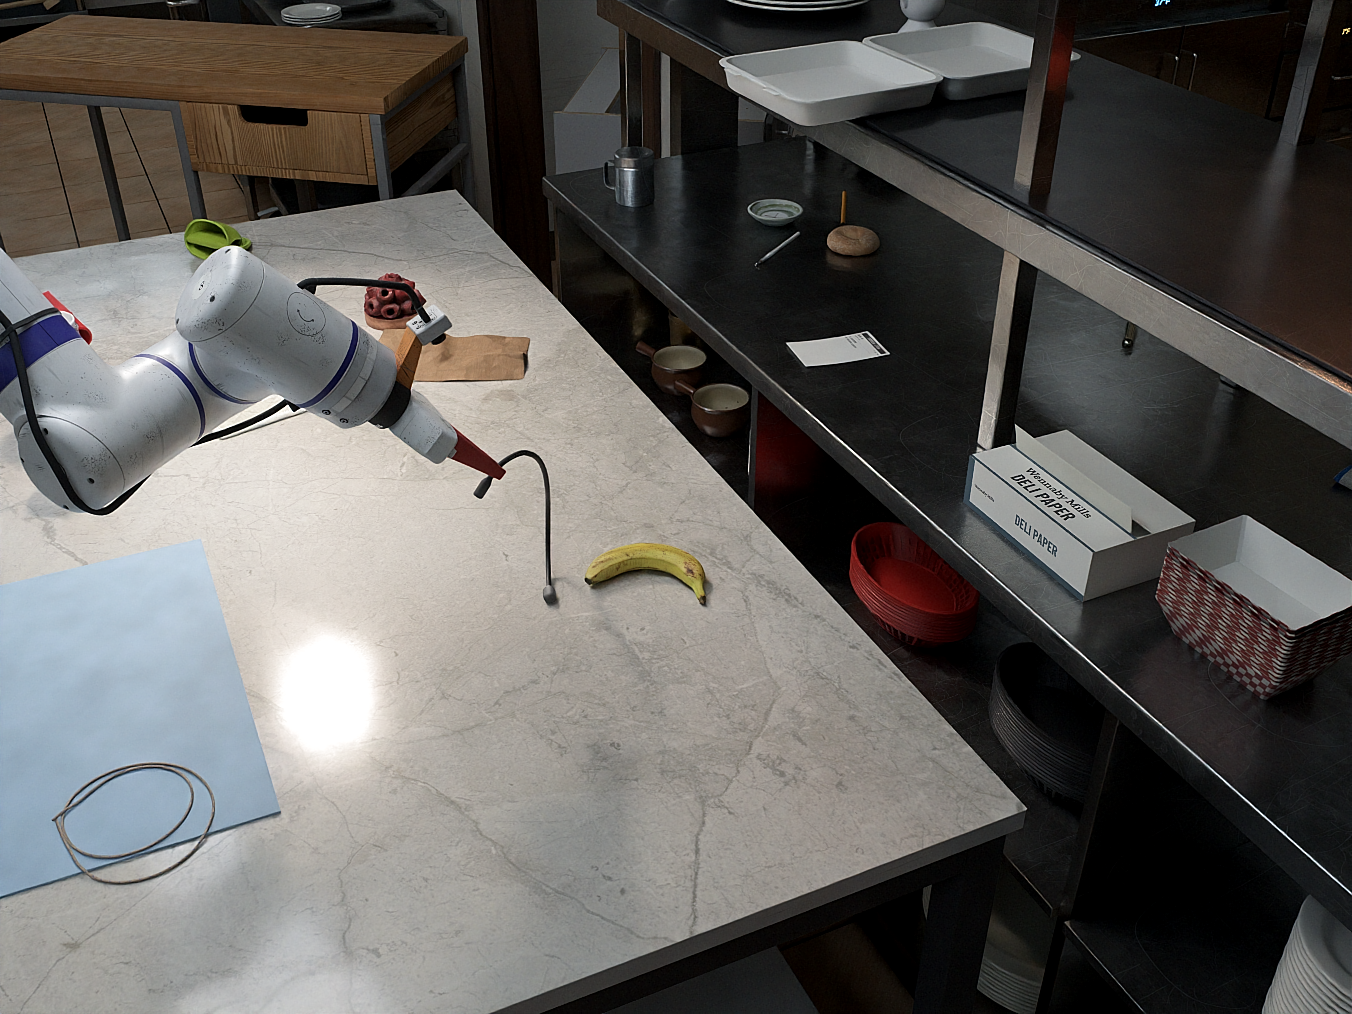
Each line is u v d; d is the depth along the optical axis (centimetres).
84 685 146.6
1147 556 145.7
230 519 174.2
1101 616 142.6
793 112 172.0
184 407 126.7
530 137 377.6
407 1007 112.8
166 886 123.6
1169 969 152.1
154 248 249.8
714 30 213.2
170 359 128.0
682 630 155.0
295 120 311.5
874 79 188.9
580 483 181.4
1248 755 125.1
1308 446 172.0
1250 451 170.9
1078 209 148.1
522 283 236.2
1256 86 452.8
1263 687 129.7
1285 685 129.4
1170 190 153.1
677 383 257.4
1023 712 177.2
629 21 231.1
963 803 132.2
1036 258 147.6
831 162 262.3
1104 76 191.6
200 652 151.3
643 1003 181.3
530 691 146.2
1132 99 182.3
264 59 297.5
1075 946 156.7
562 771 136.0
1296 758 124.8
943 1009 146.7
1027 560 151.2
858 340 197.0
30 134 565.1
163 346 129.6
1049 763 168.5
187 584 162.0
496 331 220.2
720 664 149.9
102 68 291.9
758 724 141.8
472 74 382.8
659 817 130.8
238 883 123.9
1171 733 127.8
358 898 122.5
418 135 302.2
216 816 130.5
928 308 206.6
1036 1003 186.2
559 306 228.2
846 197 246.4
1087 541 142.8
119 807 131.5
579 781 134.8
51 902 122.0
